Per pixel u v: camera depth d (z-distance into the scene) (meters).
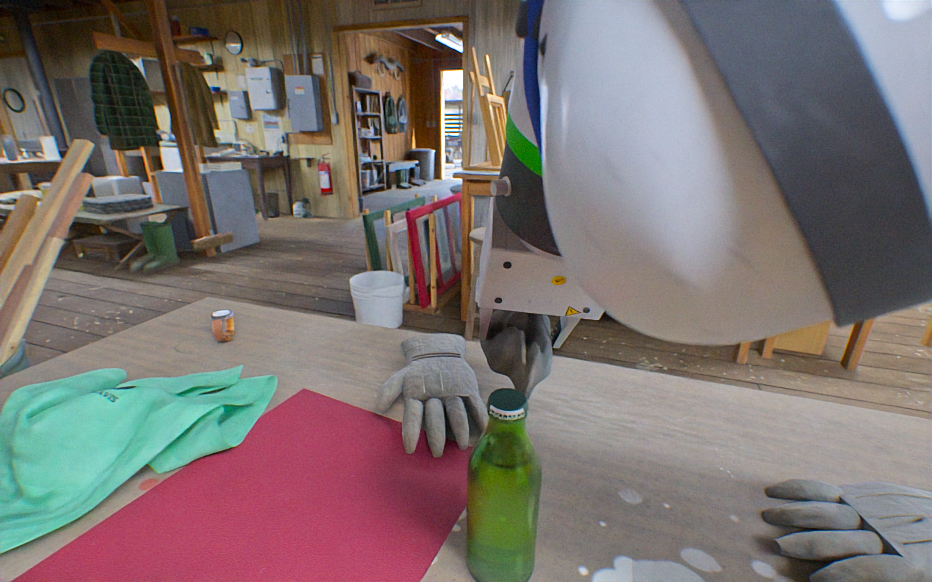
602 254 0.088
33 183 6.070
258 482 0.412
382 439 0.471
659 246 0.079
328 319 0.775
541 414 0.521
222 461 0.438
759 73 0.062
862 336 2.029
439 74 9.146
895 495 0.368
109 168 5.940
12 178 5.048
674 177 0.073
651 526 0.374
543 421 0.508
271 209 5.490
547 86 0.104
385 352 0.662
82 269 3.482
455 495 0.400
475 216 3.817
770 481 0.424
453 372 0.548
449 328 2.503
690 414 0.523
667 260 0.080
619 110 0.076
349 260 3.785
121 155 5.769
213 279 3.280
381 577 0.326
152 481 0.417
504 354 0.395
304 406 0.526
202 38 5.242
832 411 0.531
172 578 0.324
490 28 4.270
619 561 0.343
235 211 4.059
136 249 3.609
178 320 0.766
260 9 5.014
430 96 9.380
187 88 3.626
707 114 0.068
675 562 0.343
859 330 2.032
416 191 8.033
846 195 0.063
